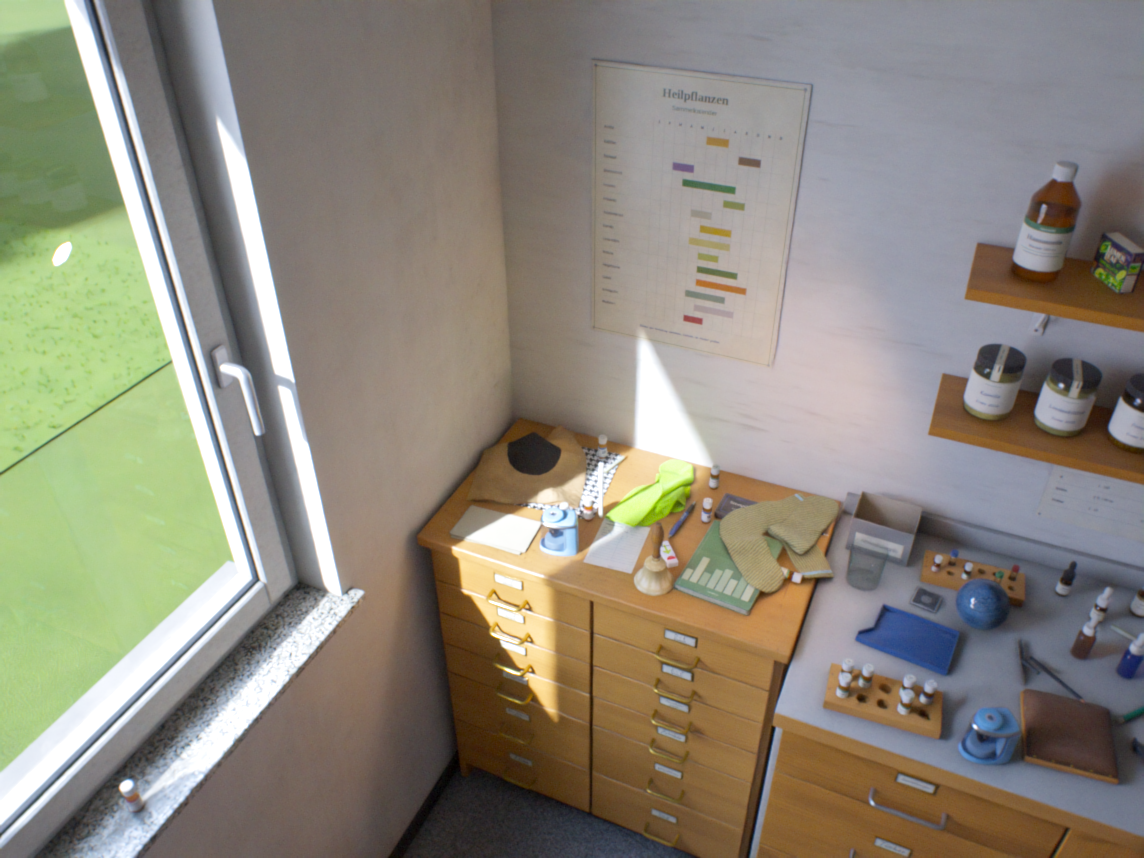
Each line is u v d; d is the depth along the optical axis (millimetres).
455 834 2410
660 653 1894
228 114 1262
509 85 1870
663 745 2062
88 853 1375
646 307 2021
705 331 1993
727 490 2120
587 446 2257
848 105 1624
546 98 1853
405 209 1692
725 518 2012
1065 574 1847
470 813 2459
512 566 1920
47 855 1372
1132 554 1869
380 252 1651
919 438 1926
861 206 1712
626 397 2186
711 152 1769
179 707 1592
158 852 1476
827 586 1900
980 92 1527
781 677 1829
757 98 1678
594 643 1964
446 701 2410
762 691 1830
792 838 1870
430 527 2016
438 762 2458
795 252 1815
